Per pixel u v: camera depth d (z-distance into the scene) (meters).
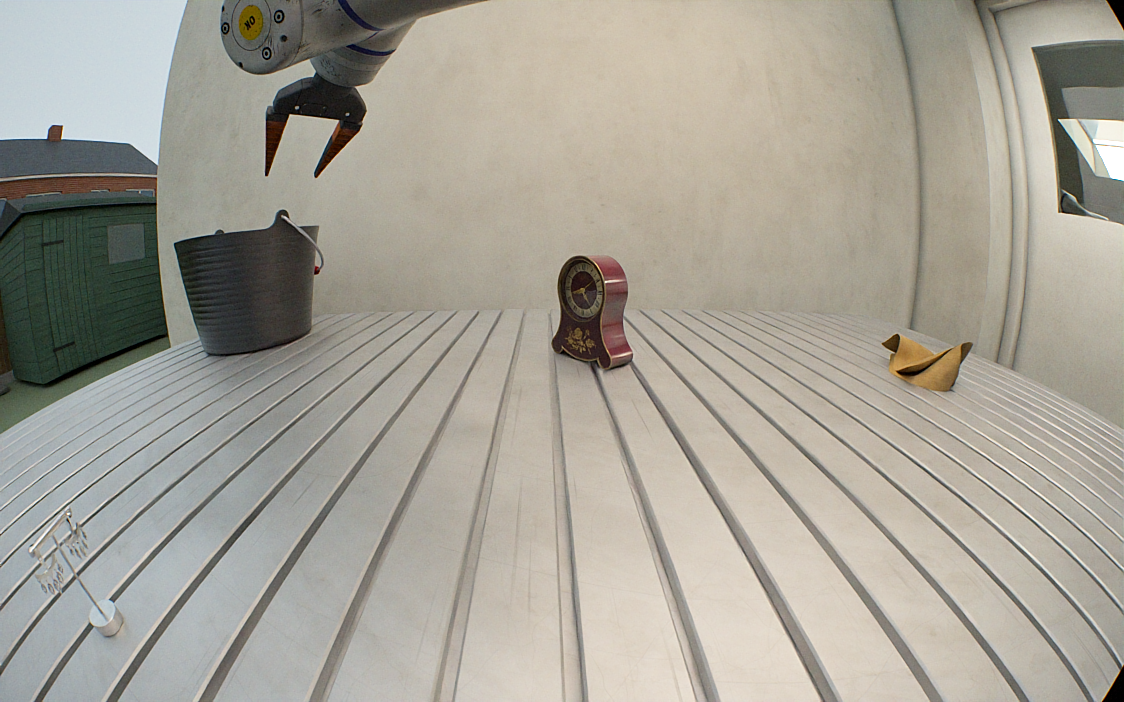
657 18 0.839
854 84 0.863
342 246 1.005
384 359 0.584
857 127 0.907
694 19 0.836
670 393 0.452
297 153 0.924
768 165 0.956
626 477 0.292
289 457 0.300
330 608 0.160
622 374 0.518
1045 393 0.324
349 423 0.373
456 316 0.900
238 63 0.196
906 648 0.105
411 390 0.466
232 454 0.291
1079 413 0.224
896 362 0.507
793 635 0.145
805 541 0.202
